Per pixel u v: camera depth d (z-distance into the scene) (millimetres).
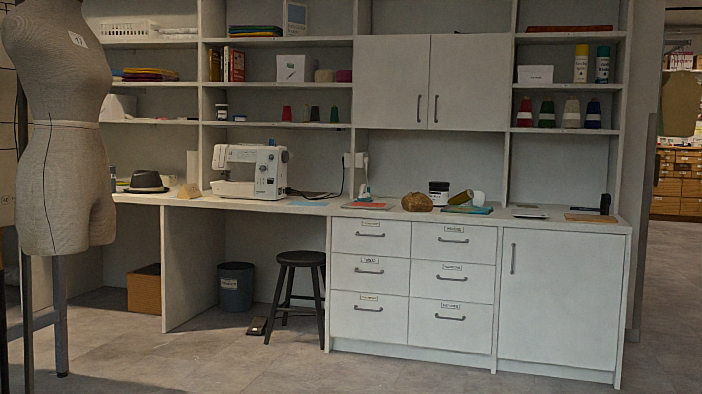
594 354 2713
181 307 3434
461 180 3473
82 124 1703
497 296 2797
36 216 1619
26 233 1634
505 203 3139
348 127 3318
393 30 3483
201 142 3559
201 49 3496
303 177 3724
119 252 4155
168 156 3953
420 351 2991
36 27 1565
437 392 2637
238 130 3803
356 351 3080
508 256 2766
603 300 2679
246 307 3714
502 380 2778
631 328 3337
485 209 2952
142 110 3967
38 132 1653
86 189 1696
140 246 4106
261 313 3682
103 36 3682
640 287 3300
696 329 3574
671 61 7917
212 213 3727
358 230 2941
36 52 1571
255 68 3729
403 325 2933
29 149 1642
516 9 3083
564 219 2778
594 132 2992
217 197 3293
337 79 3362
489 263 2792
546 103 3189
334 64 3596
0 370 2129
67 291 3858
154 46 3748
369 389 2651
